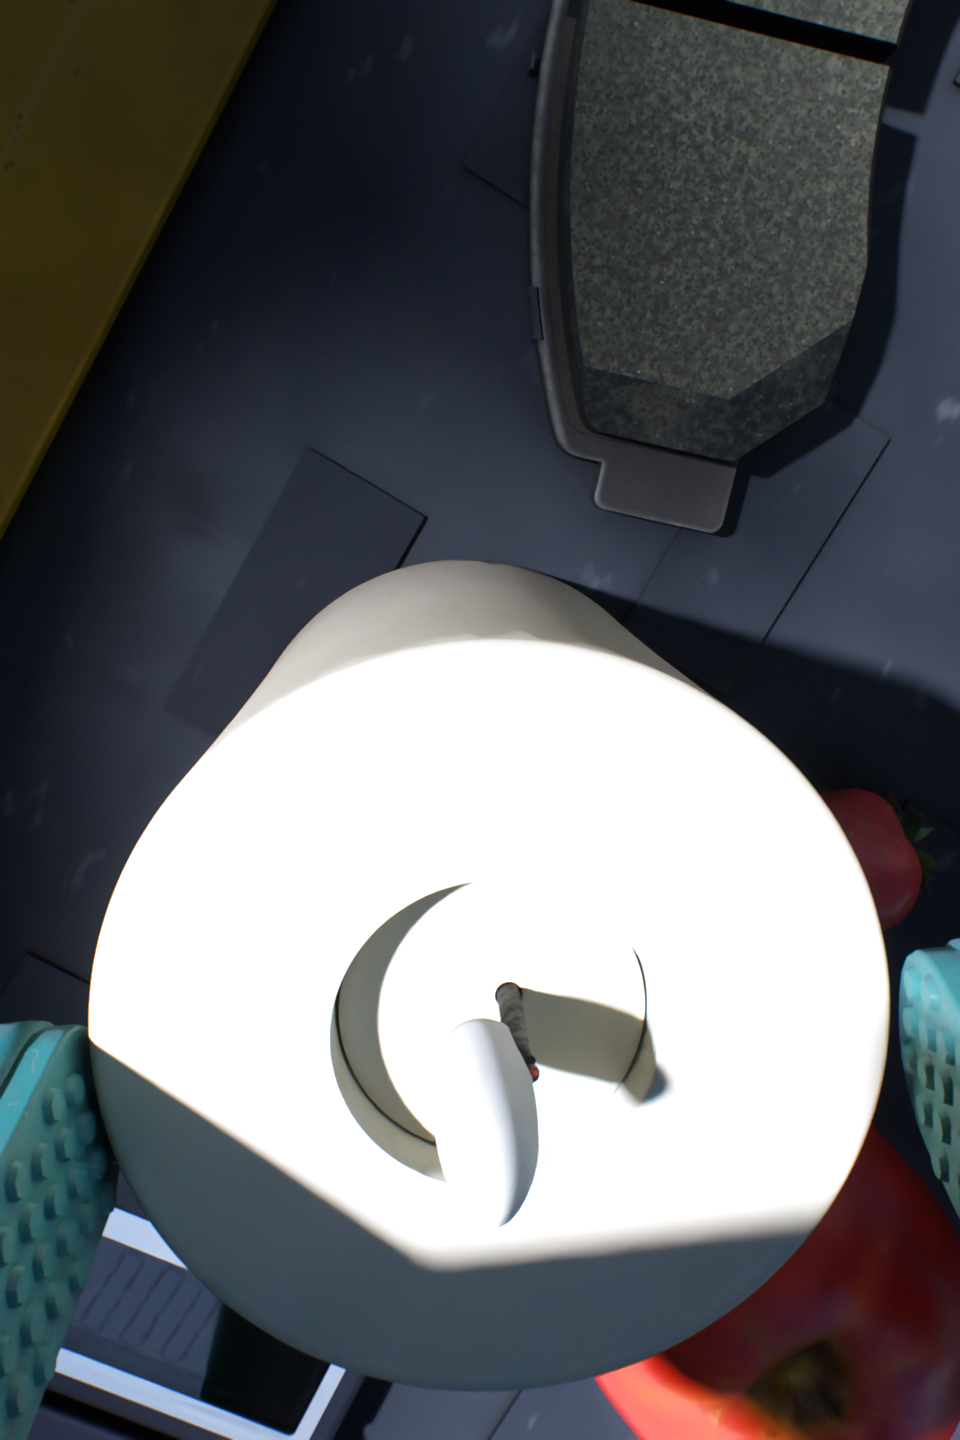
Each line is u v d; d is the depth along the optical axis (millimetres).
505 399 198
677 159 175
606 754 106
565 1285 115
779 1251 116
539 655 104
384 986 116
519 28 188
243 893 107
